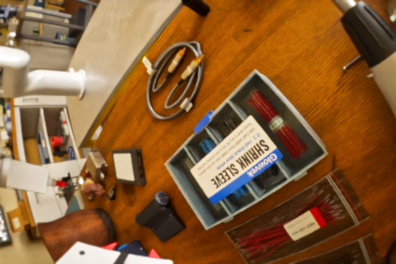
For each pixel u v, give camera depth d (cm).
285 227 19.3
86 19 180.4
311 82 17.6
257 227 21.9
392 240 12.2
